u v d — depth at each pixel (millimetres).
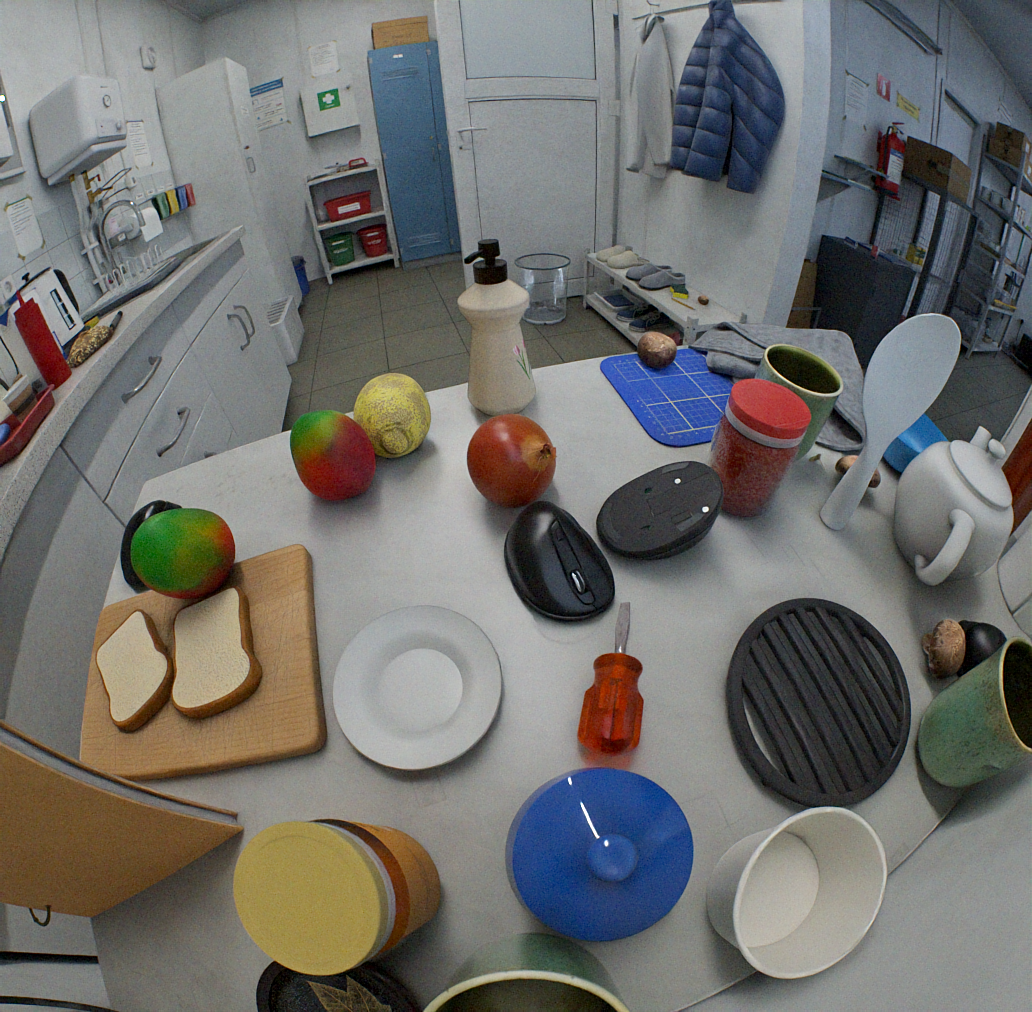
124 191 1059
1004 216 1288
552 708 257
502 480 321
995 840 87
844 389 409
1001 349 2502
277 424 1545
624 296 2220
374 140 2540
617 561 325
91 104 443
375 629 281
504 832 210
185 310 884
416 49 1775
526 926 174
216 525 285
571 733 246
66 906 103
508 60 1333
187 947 139
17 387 339
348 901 116
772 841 183
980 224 1480
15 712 247
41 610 347
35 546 357
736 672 245
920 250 1390
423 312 2445
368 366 2049
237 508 389
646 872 136
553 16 1161
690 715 246
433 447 423
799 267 1258
